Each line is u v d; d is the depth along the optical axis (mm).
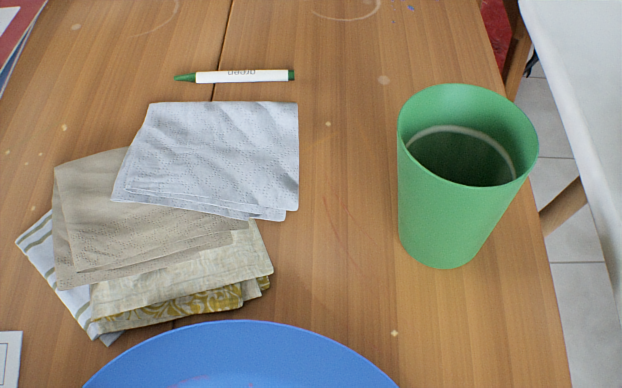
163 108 418
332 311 334
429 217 306
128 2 524
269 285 344
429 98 319
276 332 305
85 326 321
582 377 1061
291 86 447
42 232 357
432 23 500
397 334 325
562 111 417
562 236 1268
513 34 696
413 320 330
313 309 335
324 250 359
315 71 458
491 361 313
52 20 511
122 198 358
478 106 323
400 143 290
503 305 335
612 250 334
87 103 439
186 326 304
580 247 1249
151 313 325
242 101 425
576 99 408
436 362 314
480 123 329
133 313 324
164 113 414
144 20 504
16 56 473
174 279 337
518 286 342
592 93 434
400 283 345
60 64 470
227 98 440
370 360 316
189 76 445
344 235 365
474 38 488
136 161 375
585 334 1119
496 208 293
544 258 354
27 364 309
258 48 476
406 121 315
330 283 345
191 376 292
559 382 304
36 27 506
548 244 1255
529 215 375
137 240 346
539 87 1573
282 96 441
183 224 354
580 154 386
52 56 477
